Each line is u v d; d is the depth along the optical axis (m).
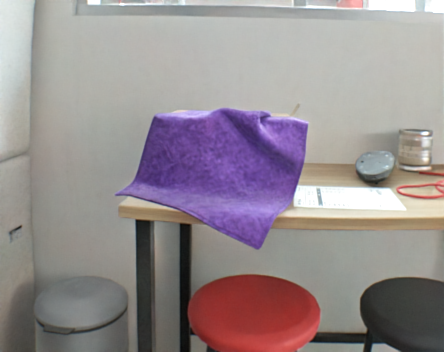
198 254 1.134
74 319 0.866
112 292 0.990
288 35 1.143
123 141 1.161
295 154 0.780
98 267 1.152
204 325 0.759
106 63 1.173
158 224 1.145
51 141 1.175
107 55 1.173
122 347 0.944
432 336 0.708
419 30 1.120
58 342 0.852
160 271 1.139
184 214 0.683
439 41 1.115
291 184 0.780
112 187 1.158
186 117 0.808
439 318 0.765
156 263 1.141
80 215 1.161
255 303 0.840
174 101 1.156
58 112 1.177
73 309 0.892
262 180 0.786
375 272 1.100
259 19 1.149
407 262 1.095
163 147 0.802
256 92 1.142
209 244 1.134
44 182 1.172
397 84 1.118
